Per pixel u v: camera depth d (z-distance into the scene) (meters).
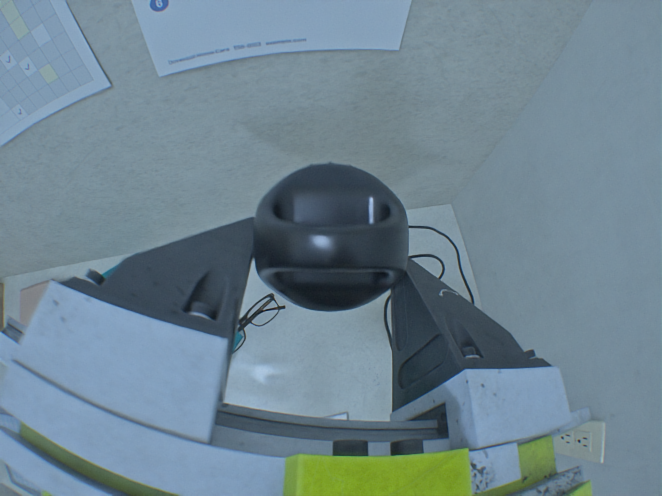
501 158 0.421
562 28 0.199
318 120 0.327
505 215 0.439
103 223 0.422
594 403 0.237
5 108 0.156
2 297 0.478
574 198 0.284
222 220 0.509
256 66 0.240
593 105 0.217
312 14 0.198
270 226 0.072
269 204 0.085
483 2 0.188
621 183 0.205
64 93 0.185
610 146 0.209
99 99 0.214
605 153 0.219
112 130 0.257
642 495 0.089
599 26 0.160
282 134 0.338
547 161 0.320
